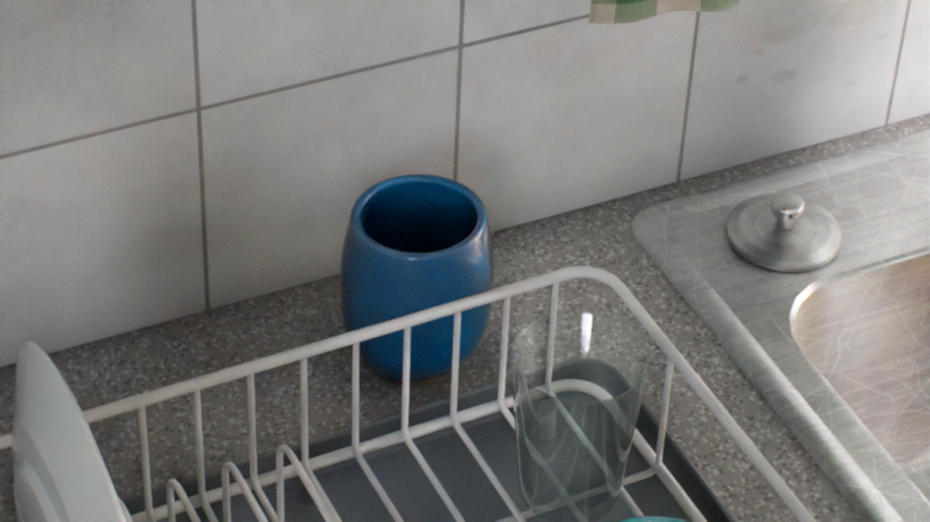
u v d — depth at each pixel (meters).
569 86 1.294
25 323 1.224
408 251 1.262
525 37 1.258
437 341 1.204
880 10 1.369
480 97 1.270
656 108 1.336
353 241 1.193
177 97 1.178
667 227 1.345
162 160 1.198
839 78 1.389
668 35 1.304
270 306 1.282
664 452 1.189
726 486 1.187
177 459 1.188
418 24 1.219
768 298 1.300
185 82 1.174
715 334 1.277
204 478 1.123
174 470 1.182
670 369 1.116
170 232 1.230
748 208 1.351
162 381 1.232
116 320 1.251
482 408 1.185
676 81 1.329
